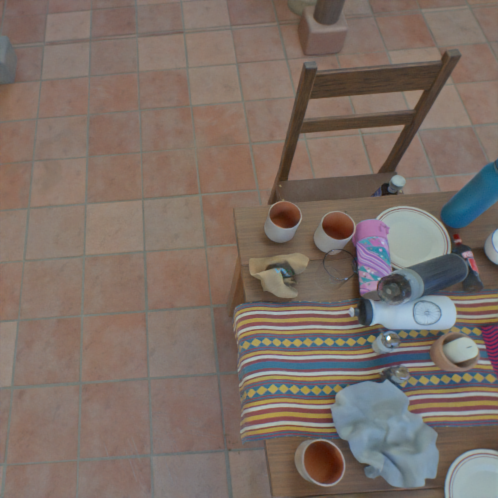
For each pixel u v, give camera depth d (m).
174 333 1.758
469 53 2.309
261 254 1.067
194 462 1.557
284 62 2.353
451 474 0.834
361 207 1.107
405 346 0.955
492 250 0.988
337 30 2.221
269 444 0.889
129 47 2.464
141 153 2.150
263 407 0.913
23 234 1.990
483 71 2.251
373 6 2.499
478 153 2.042
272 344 0.967
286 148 1.369
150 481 1.539
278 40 2.425
